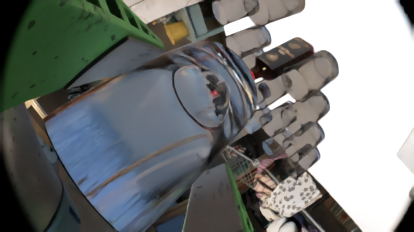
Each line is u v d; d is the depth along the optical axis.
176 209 2.925
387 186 0.270
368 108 0.277
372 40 0.205
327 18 0.270
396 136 0.225
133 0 0.939
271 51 0.348
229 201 0.068
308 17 0.311
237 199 0.069
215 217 0.063
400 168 0.225
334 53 0.301
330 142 0.440
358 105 0.300
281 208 0.960
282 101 0.583
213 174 0.092
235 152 1.430
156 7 1.022
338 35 0.269
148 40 0.053
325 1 0.250
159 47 0.072
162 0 1.012
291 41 0.356
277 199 1.008
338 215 2.079
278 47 0.352
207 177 0.092
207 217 0.065
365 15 0.192
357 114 0.312
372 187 0.323
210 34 1.545
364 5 0.183
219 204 0.069
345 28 0.246
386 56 0.193
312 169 0.593
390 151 0.247
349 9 0.215
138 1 0.957
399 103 0.200
